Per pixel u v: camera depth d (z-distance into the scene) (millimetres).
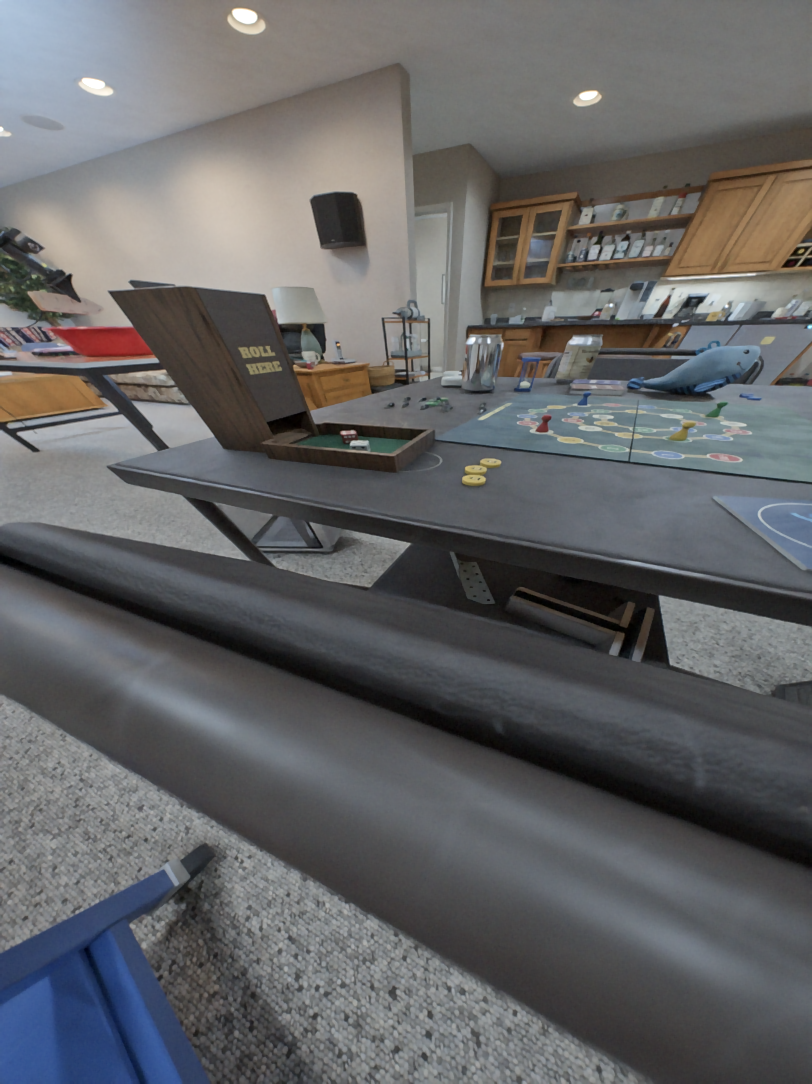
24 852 456
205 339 220
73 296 1194
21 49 1560
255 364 253
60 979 271
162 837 468
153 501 1409
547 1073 316
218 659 53
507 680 67
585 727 59
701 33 1523
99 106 1956
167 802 503
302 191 2247
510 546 185
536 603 364
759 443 316
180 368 250
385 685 70
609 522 195
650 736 57
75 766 546
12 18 1407
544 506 213
